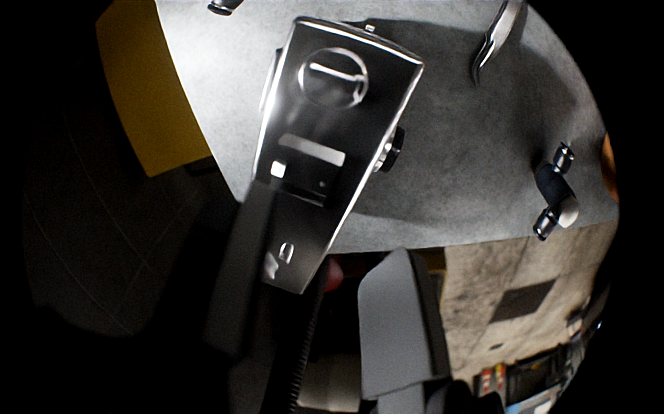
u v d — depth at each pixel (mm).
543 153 112
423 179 153
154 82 376
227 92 138
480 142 126
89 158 389
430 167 146
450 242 181
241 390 830
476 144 128
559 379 1672
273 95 66
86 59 284
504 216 154
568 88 72
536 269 1308
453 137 129
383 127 66
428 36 95
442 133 130
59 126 270
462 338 2110
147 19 269
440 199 159
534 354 2529
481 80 101
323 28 50
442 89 113
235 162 173
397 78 56
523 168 126
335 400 1050
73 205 346
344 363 1172
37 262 217
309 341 607
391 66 54
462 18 80
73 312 298
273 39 112
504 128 114
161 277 610
